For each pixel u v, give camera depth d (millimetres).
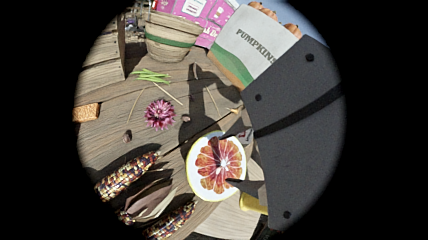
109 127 117
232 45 400
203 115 278
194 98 275
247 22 277
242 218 234
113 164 94
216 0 1037
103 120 112
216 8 1280
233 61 446
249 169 407
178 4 871
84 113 73
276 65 50
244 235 172
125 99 164
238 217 232
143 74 217
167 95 242
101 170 71
